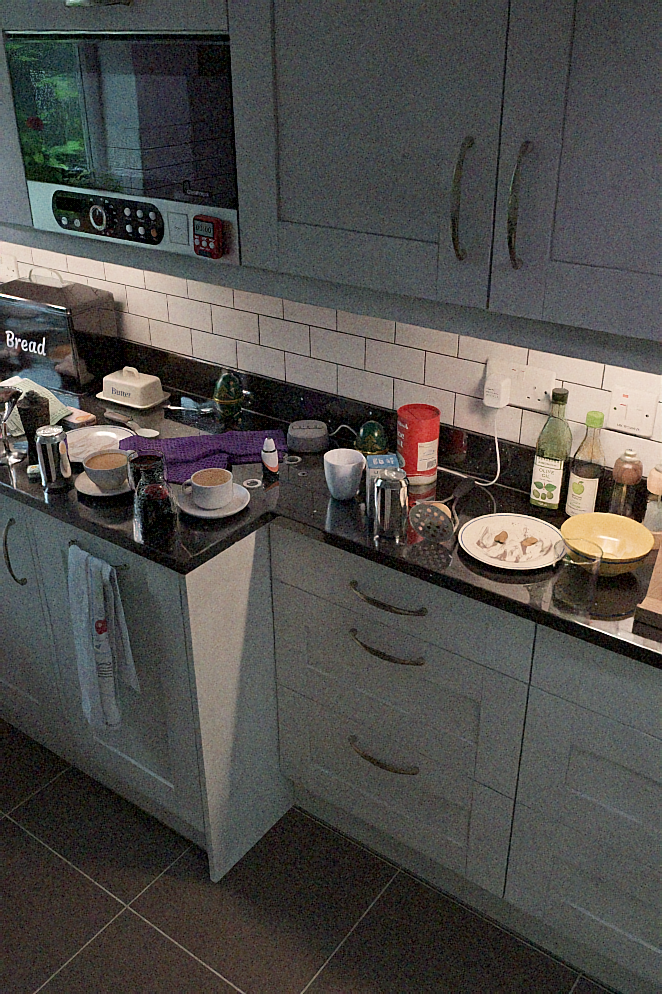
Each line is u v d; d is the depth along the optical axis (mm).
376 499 1690
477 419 1892
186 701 1876
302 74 1426
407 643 1767
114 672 1940
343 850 2190
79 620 1900
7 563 2034
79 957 1947
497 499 1853
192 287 2245
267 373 2205
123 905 2060
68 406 2267
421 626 1726
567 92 1198
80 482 1910
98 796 2349
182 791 2034
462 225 1352
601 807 1630
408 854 2108
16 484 1934
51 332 2335
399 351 1945
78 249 1937
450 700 1767
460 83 1270
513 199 1249
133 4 1560
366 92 1371
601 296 1267
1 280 2703
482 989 1875
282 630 1986
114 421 2229
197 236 1658
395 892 2084
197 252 1673
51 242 1982
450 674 1729
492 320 1408
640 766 1542
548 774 1677
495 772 1758
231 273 1699
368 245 1466
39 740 2513
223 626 1850
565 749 1628
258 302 2133
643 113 1150
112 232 1818
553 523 1764
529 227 1291
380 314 1531
